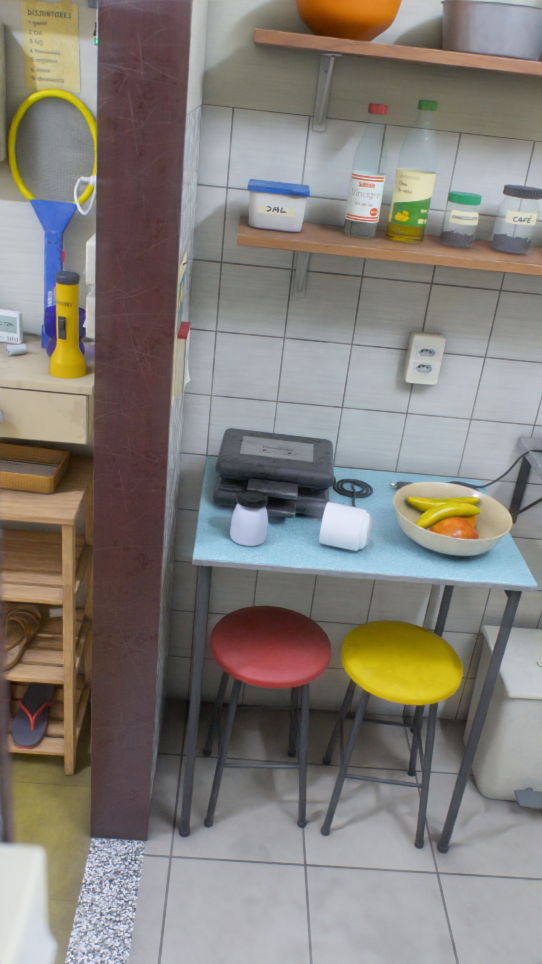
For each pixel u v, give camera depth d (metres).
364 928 1.715
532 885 1.850
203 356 1.825
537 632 2.104
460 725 2.291
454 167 1.653
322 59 1.560
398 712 2.294
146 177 1.218
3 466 1.812
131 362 1.346
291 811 1.966
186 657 2.200
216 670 2.221
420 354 1.799
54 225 1.650
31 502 1.708
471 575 1.556
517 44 1.385
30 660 1.917
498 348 1.824
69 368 1.587
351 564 1.548
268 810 1.961
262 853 1.853
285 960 1.636
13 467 1.812
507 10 1.353
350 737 1.815
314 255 1.729
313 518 1.692
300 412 1.887
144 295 1.296
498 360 1.836
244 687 2.249
